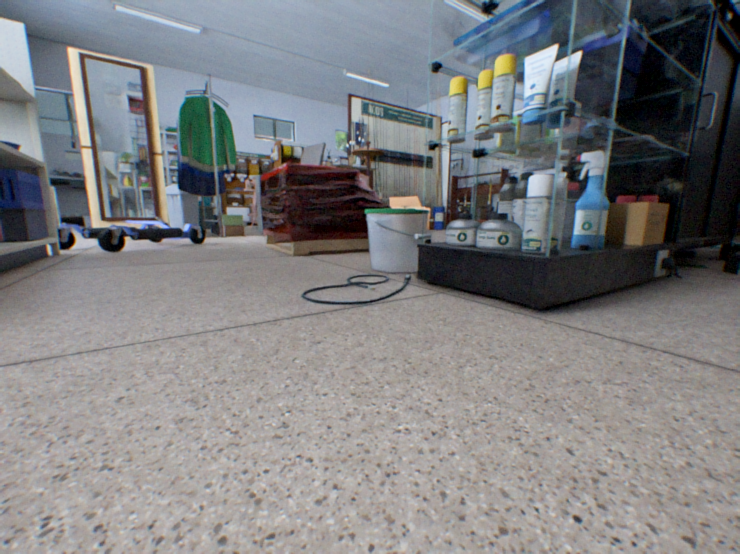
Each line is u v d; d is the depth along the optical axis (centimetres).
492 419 31.3
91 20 524.9
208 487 23.2
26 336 52.0
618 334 54.9
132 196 264.9
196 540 19.4
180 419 30.9
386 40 576.5
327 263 138.5
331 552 18.7
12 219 125.1
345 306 71.1
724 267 123.9
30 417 31.1
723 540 19.6
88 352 46.0
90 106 242.4
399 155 527.1
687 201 116.1
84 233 197.3
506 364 43.2
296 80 746.9
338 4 480.6
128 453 26.4
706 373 41.1
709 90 110.7
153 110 264.9
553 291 67.4
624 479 24.2
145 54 633.1
